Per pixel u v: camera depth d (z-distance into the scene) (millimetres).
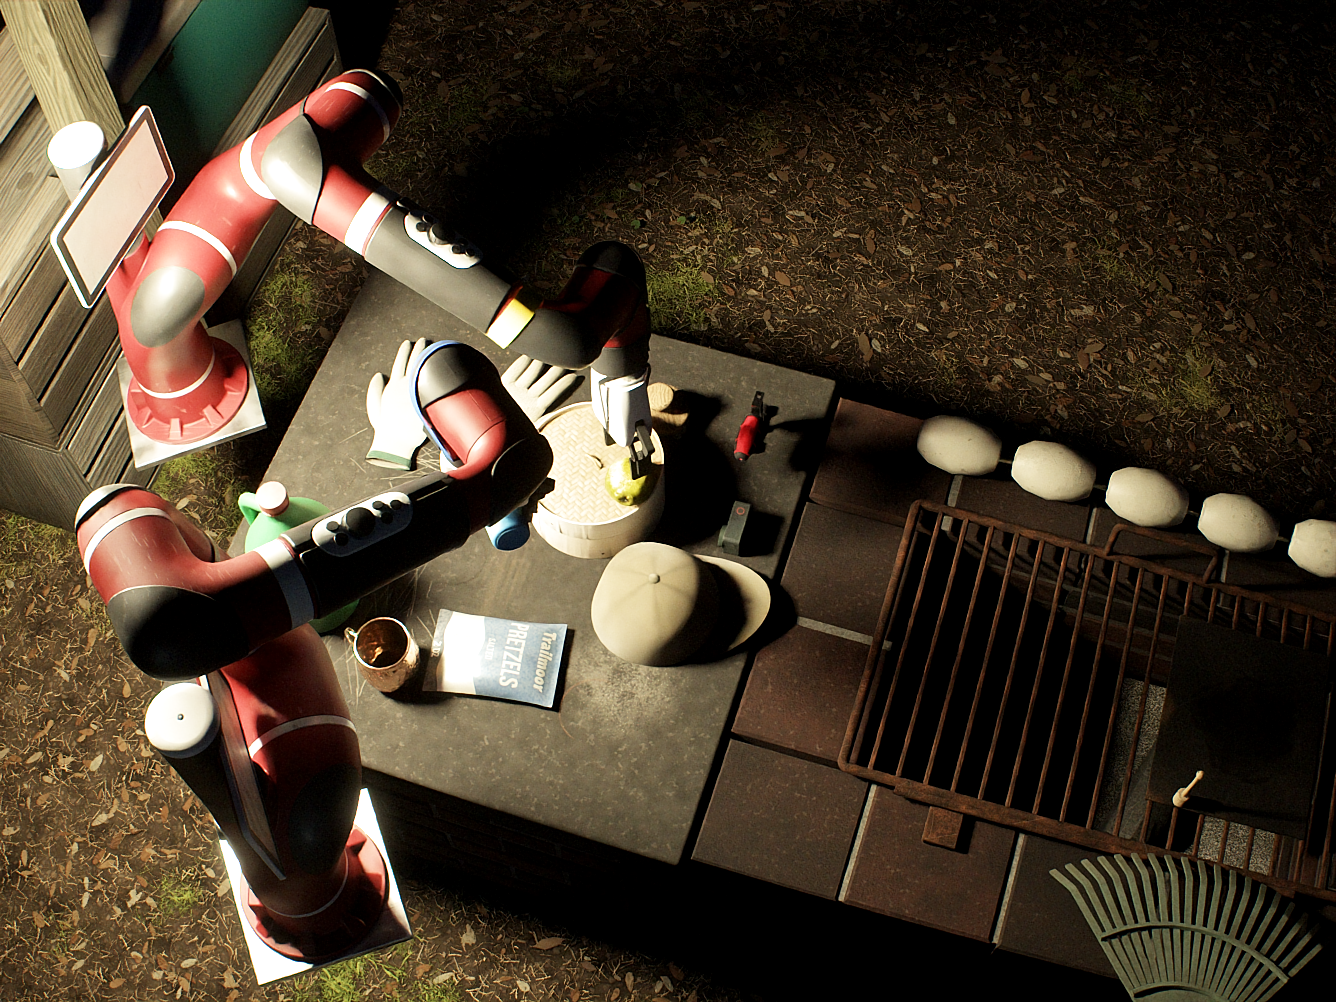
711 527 2373
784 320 3181
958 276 3238
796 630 2296
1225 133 3458
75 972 2520
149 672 1451
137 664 1452
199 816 2667
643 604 2208
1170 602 2337
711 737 2208
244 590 1472
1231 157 3420
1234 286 3233
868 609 2309
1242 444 3037
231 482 3002
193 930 2565
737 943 2461
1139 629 2448
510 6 3652
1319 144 3451
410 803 2333
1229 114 3489
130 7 2651
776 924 2295
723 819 2153
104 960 2533
